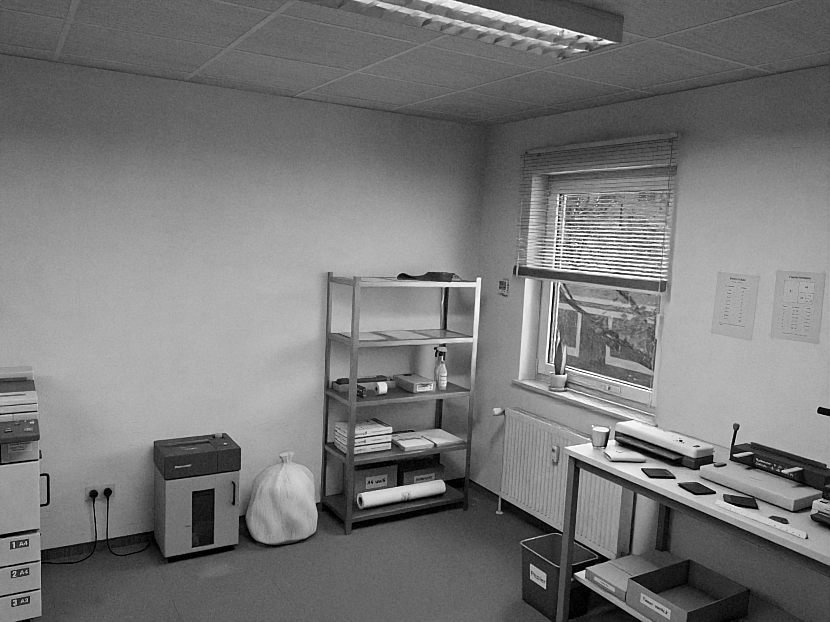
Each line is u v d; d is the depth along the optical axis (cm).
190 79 368.4
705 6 219.7
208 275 393.0
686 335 341.2
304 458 438.3
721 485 270.8
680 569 312.6
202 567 367.4
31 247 346.2
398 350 464.0
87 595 334.9
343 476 450.6
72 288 358.0
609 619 335.3
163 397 388.6
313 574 365.5
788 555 225.8
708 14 227.1
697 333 335.8
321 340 434.1
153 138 369.0
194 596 338.5
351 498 413.2
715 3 216.6
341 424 431.7
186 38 286.9
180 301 386.8
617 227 369.3
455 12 215.4
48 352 356.0
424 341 426.3
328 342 436.1
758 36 248.0
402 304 461.2
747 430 314.1
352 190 432.2
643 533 366.7
